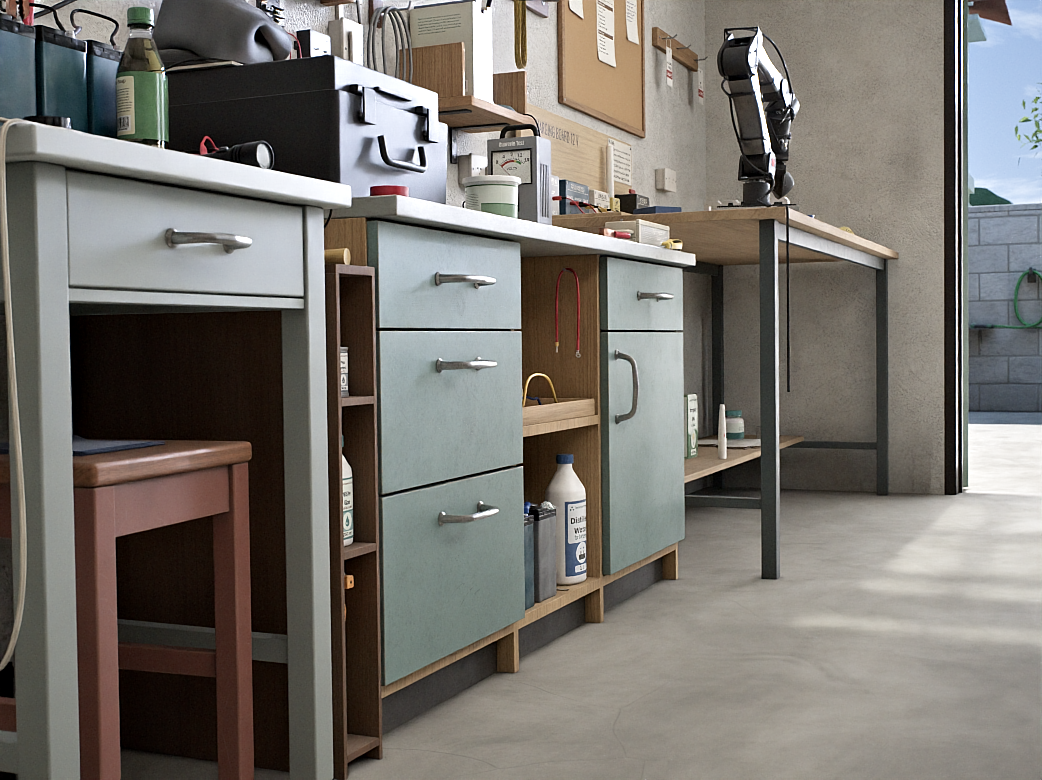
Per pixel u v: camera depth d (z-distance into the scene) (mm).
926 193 4532
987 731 1820
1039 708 1929
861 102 4611
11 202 1172
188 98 1870
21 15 1540
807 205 4701
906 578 2979
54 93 1567
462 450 1951
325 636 1598
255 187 1421
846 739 1791
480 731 1849
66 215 1196
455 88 2670
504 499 2090
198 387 1719
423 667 1878
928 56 4514
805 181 4701
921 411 4565
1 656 1741
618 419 2568
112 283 1256
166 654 1563
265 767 1697
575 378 2549
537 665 2222
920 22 4521
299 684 1585
